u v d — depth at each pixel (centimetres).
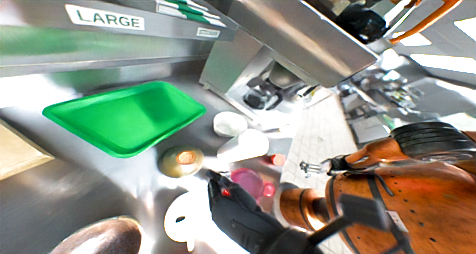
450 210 26.2
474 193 26.3
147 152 36.1
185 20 20.8
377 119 362.9
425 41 300.3
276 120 79.5
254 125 66.2
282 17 35.5
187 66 62.8
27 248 20.1
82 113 34.6
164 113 46.1
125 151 33.3
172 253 26.6
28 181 24.0
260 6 36.0
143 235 22.2
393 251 7.8
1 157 21.8
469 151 22.1
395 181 35.6
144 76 49.2
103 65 37.0
